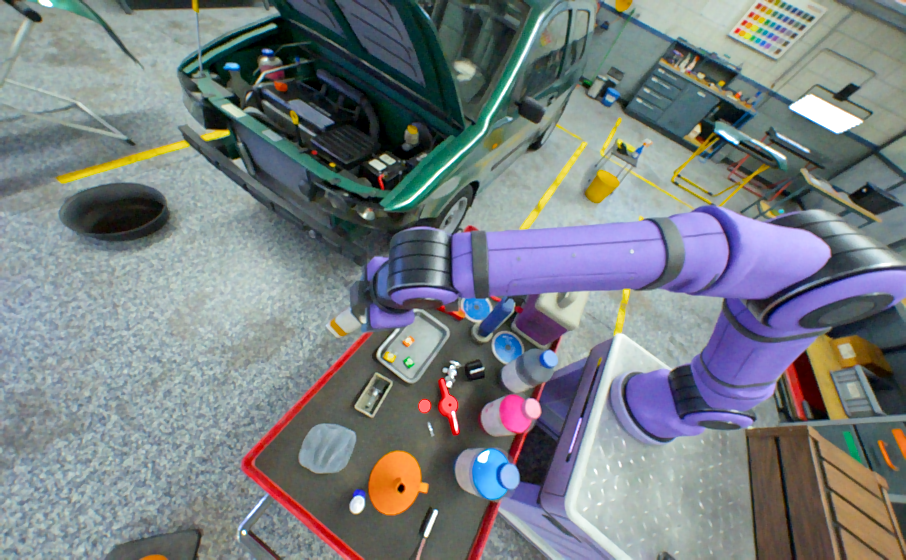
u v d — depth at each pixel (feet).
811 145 15.742
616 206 10.789
